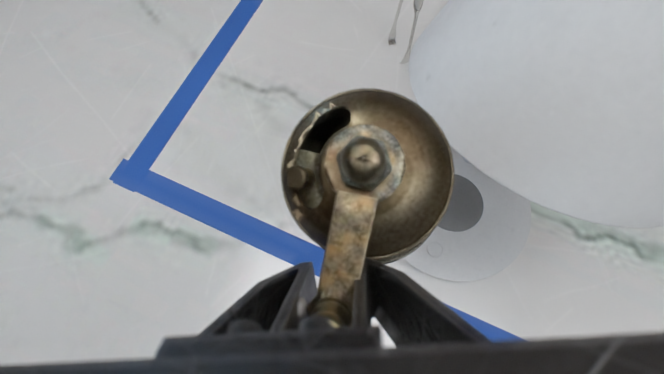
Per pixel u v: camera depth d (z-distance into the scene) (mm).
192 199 501
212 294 458
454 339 75
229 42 595
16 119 544
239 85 566
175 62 581
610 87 169
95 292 459
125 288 460
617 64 164
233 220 491
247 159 523
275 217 493
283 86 566
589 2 163
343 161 81
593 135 179
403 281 85
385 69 577
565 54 173
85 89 563
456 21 221
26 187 507
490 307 454
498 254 460
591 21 164
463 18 215
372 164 79
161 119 545
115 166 518
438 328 79
